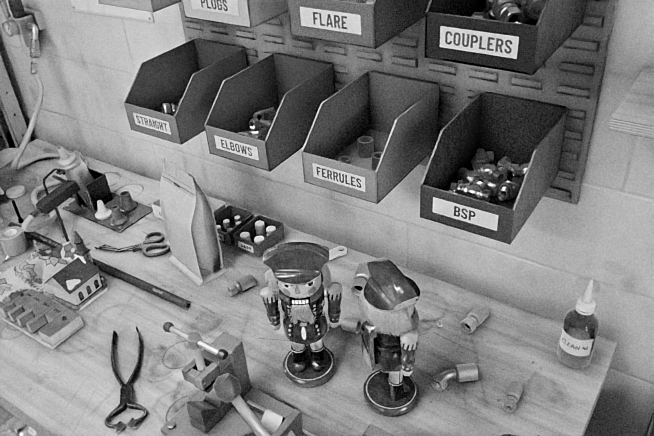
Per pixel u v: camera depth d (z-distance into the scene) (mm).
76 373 1199
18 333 1300
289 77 1320
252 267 1435
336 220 1494
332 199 1466
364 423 1067
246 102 1282
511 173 1097
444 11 871
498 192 1040
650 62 936
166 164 1331
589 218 1121
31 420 1125
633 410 1280
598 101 1008
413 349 964
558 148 1038
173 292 1379
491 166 1033
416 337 958
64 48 1769
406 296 923
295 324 1074
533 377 1126
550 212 1159
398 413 1071
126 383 1153
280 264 1020
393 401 1083
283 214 1594
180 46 1396
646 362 1205
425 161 1246
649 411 1259
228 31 1368
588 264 1169
